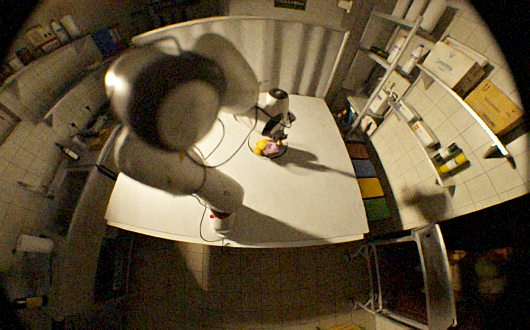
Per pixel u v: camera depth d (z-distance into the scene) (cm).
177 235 66.0
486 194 26.7
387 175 113.1
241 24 72.8
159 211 71.3
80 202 63.3
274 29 74.8
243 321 100.1
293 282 119.5
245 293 114.5
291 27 73.0
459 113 39.4
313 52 87.5
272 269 126.4
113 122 102.1
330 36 73.9
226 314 103.1
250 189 79.0
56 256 42.5
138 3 107.1
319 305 105.9
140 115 8.5
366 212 102.1
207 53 14.2
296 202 75.6
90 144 89.3
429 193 67.0
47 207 56.3
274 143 76.4
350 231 67.1
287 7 67.8
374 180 117.0
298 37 78.5
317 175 83.7
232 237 66.7
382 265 119.3
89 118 99.7
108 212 68.2
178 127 10.7
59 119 65.3
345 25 76.4
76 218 58.4
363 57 99.1
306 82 113.2
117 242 111.5
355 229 67.5
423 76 52.1
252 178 82.2
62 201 68.4
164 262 124.2
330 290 112.8
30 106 36.9
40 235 43.2
